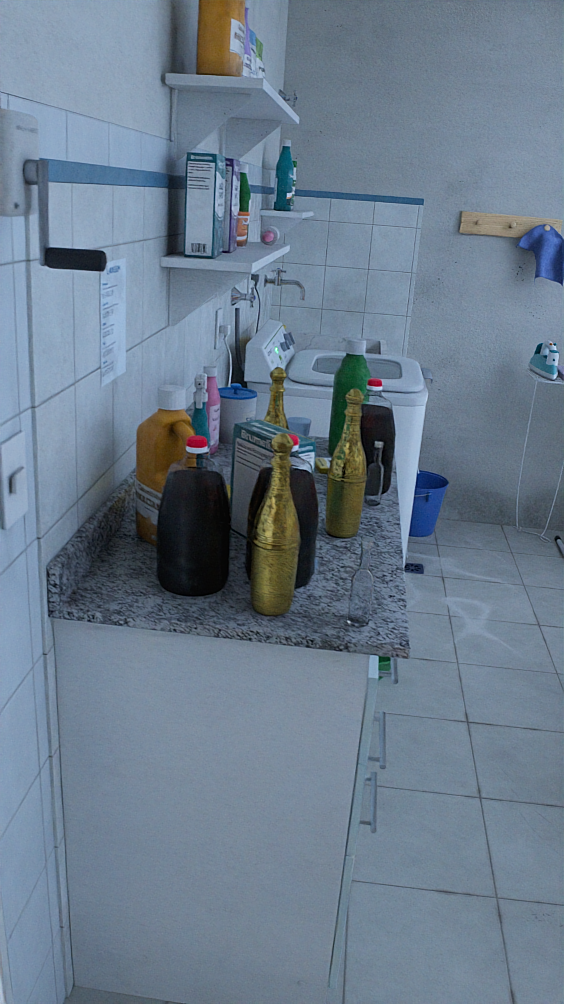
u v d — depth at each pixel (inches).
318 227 145.98
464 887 74.65
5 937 47.77
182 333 79.23
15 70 37.85
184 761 53.32
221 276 71.30
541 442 155.56
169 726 52.45
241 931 58.29
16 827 48.19
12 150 34.45
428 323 150.09
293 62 137.01
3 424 41.12
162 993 61.65
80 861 57.58
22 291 41.71
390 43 134.32
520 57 132.86
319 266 148.38
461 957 67.34
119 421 60.89
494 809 84.89
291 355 124.26
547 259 139.40
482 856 78.47
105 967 61.31
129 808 55.28
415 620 122.85
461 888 74.52
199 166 65.75
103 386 56.13
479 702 103.44
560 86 133.72
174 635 49.98
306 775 52.64
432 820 82.84
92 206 49.97
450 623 122.65
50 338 45.53
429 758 92.29
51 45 41.59
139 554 57.24
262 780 53.17
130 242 58.81
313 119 139.91
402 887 74.27
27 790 49.55
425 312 149.45
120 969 61.20
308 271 148.91
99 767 54.30
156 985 61.40
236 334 107.93
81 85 46.47
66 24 43.18
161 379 72.66
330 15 133.79
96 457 56.21
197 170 65.87
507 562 145.16
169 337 74.02
